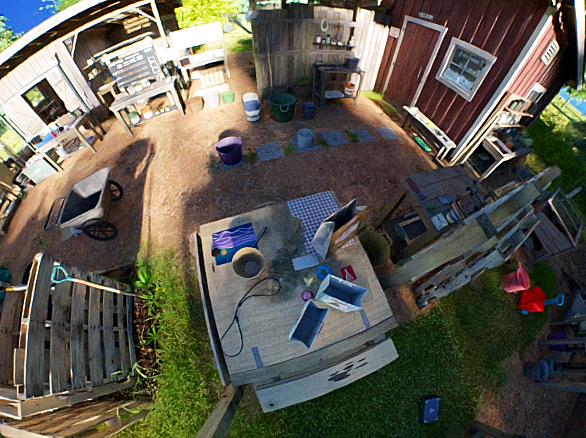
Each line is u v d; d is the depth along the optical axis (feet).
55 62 6.831
